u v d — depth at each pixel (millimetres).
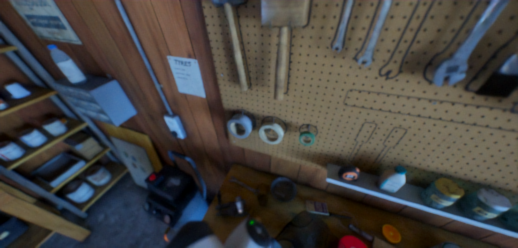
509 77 350
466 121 462
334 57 486
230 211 868
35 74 1494
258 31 520
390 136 573
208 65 708
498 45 354
